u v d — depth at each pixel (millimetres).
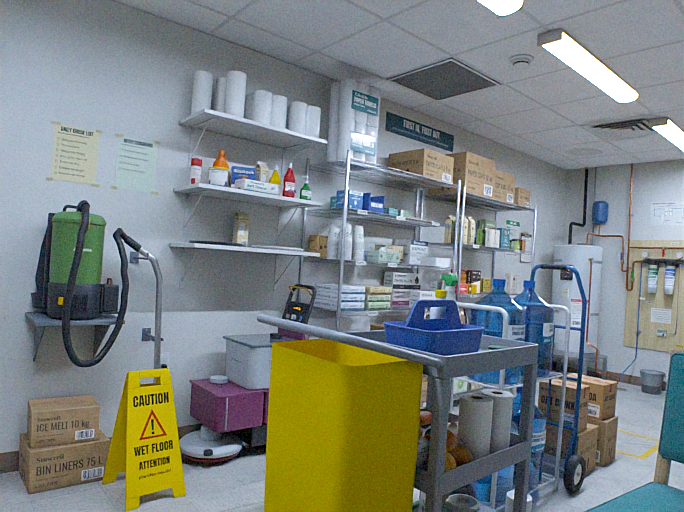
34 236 2383
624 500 1405
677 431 1523
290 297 3201
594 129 4237
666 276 5007
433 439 1342
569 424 2713
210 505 2185
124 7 2619
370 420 1213
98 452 2325
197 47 2904
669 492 1452
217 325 3050
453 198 4307
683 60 2808
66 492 2178
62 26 2424
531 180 5482
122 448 2302
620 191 5529
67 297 2113
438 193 4152
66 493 2169
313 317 3536
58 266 2196
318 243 3355
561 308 2585
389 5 2494
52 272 2210
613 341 5494
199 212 2951
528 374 1659
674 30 2476
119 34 2610
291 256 3397
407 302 3967
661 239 5172
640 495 1437
